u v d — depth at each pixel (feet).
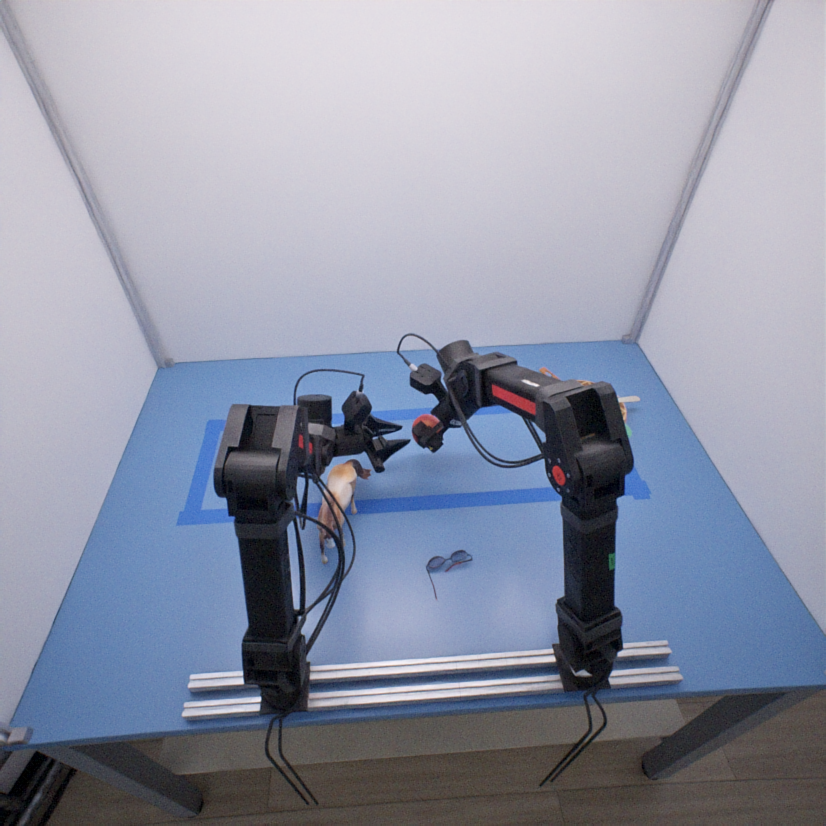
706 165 3.485
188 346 4.345
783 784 4.430
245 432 2.131
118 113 3.110
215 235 3.681
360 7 2.826
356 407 2.958
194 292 3.991
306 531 3.253
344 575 2.647
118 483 3.541
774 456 3.018
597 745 4.625
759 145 3.015
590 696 2.554
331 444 2.931
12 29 2.769
